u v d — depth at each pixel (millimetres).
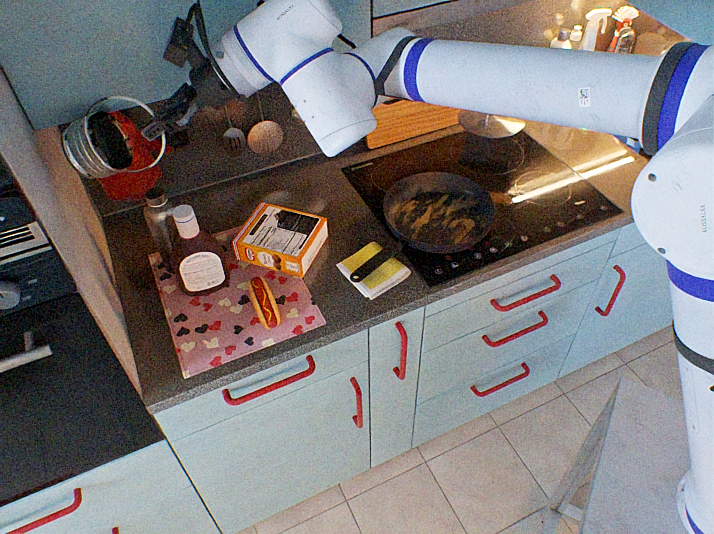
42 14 846
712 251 503
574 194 1498
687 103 606
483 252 1356
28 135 898
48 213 838
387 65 884
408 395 1594
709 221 490
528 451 1961
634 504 1046
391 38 917
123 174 1366
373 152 1650
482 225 1411
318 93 843
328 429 1517
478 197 1465
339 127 853
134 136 1341
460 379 1676
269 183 1559
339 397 1429
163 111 929
